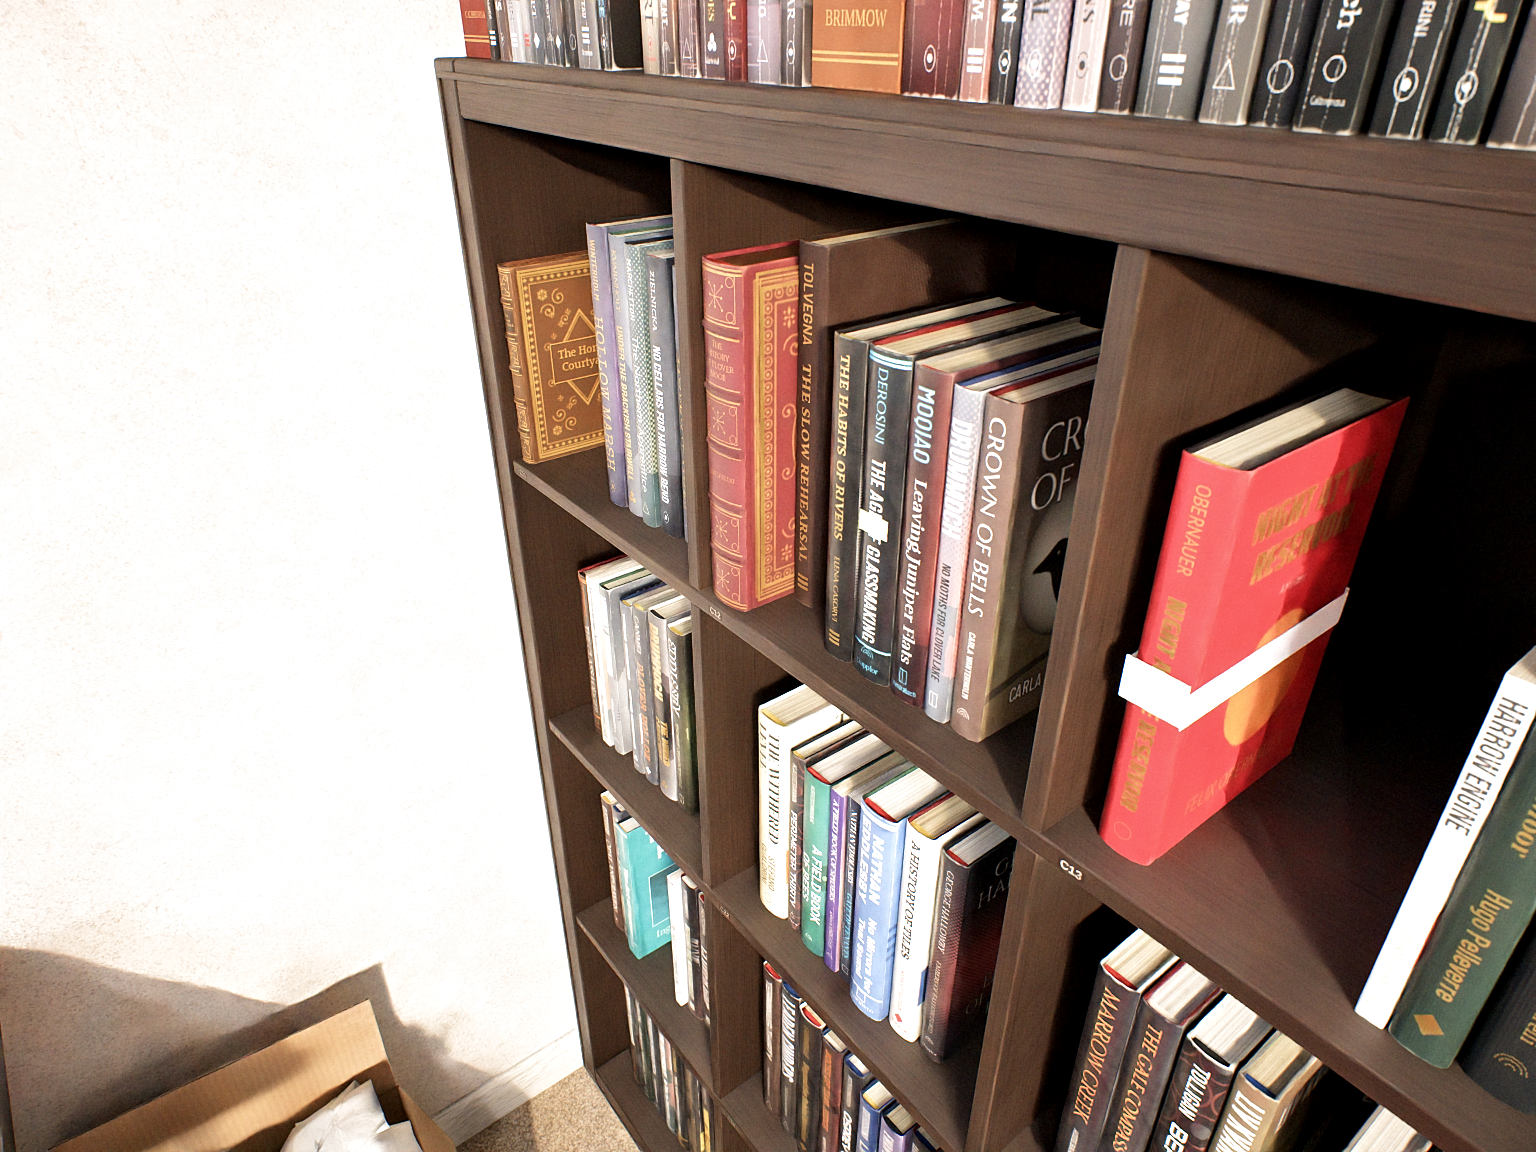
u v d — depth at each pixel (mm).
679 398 836
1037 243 907
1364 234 348
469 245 973
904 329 648
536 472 1040
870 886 804
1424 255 335
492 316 993
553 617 1187
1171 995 618
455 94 894
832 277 674
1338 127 358
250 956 1187
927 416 591
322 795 1161
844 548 693
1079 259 877
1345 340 575
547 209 984
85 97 783
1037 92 450
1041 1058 745
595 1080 1607
